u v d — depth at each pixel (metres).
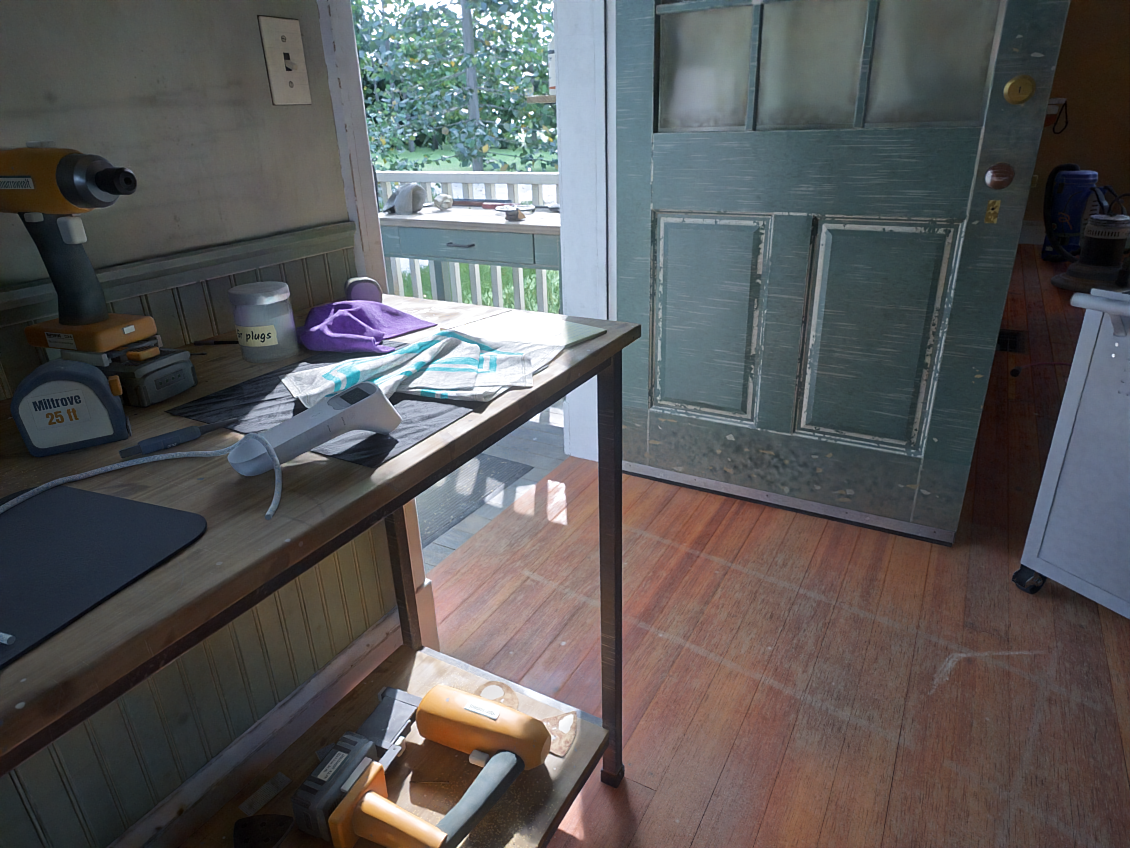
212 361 0.880
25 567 0.470
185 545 0.490
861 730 1.379
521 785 1.129
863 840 1.173
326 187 1.152
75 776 0.952
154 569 0.469
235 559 0.476
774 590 1.786
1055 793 1.240
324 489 0.563
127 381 0.722
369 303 0.996
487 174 2.940
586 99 2.034
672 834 1.194
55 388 0.621
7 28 0.754
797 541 1.983
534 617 1.722
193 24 0.923
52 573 0.463
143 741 1.031
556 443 2.626
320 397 0.722
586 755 1.178
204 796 1.119
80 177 0.664
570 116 2.076
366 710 1.284
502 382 0.761
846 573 1.841
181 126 0.932
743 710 1.434
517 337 0.915
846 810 1.224
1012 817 1.202
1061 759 1.303
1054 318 3.880
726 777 1.292
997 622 1.649
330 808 1.033
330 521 0.525
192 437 0.656
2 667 0.385
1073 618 1.653
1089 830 1.176
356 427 0.623
